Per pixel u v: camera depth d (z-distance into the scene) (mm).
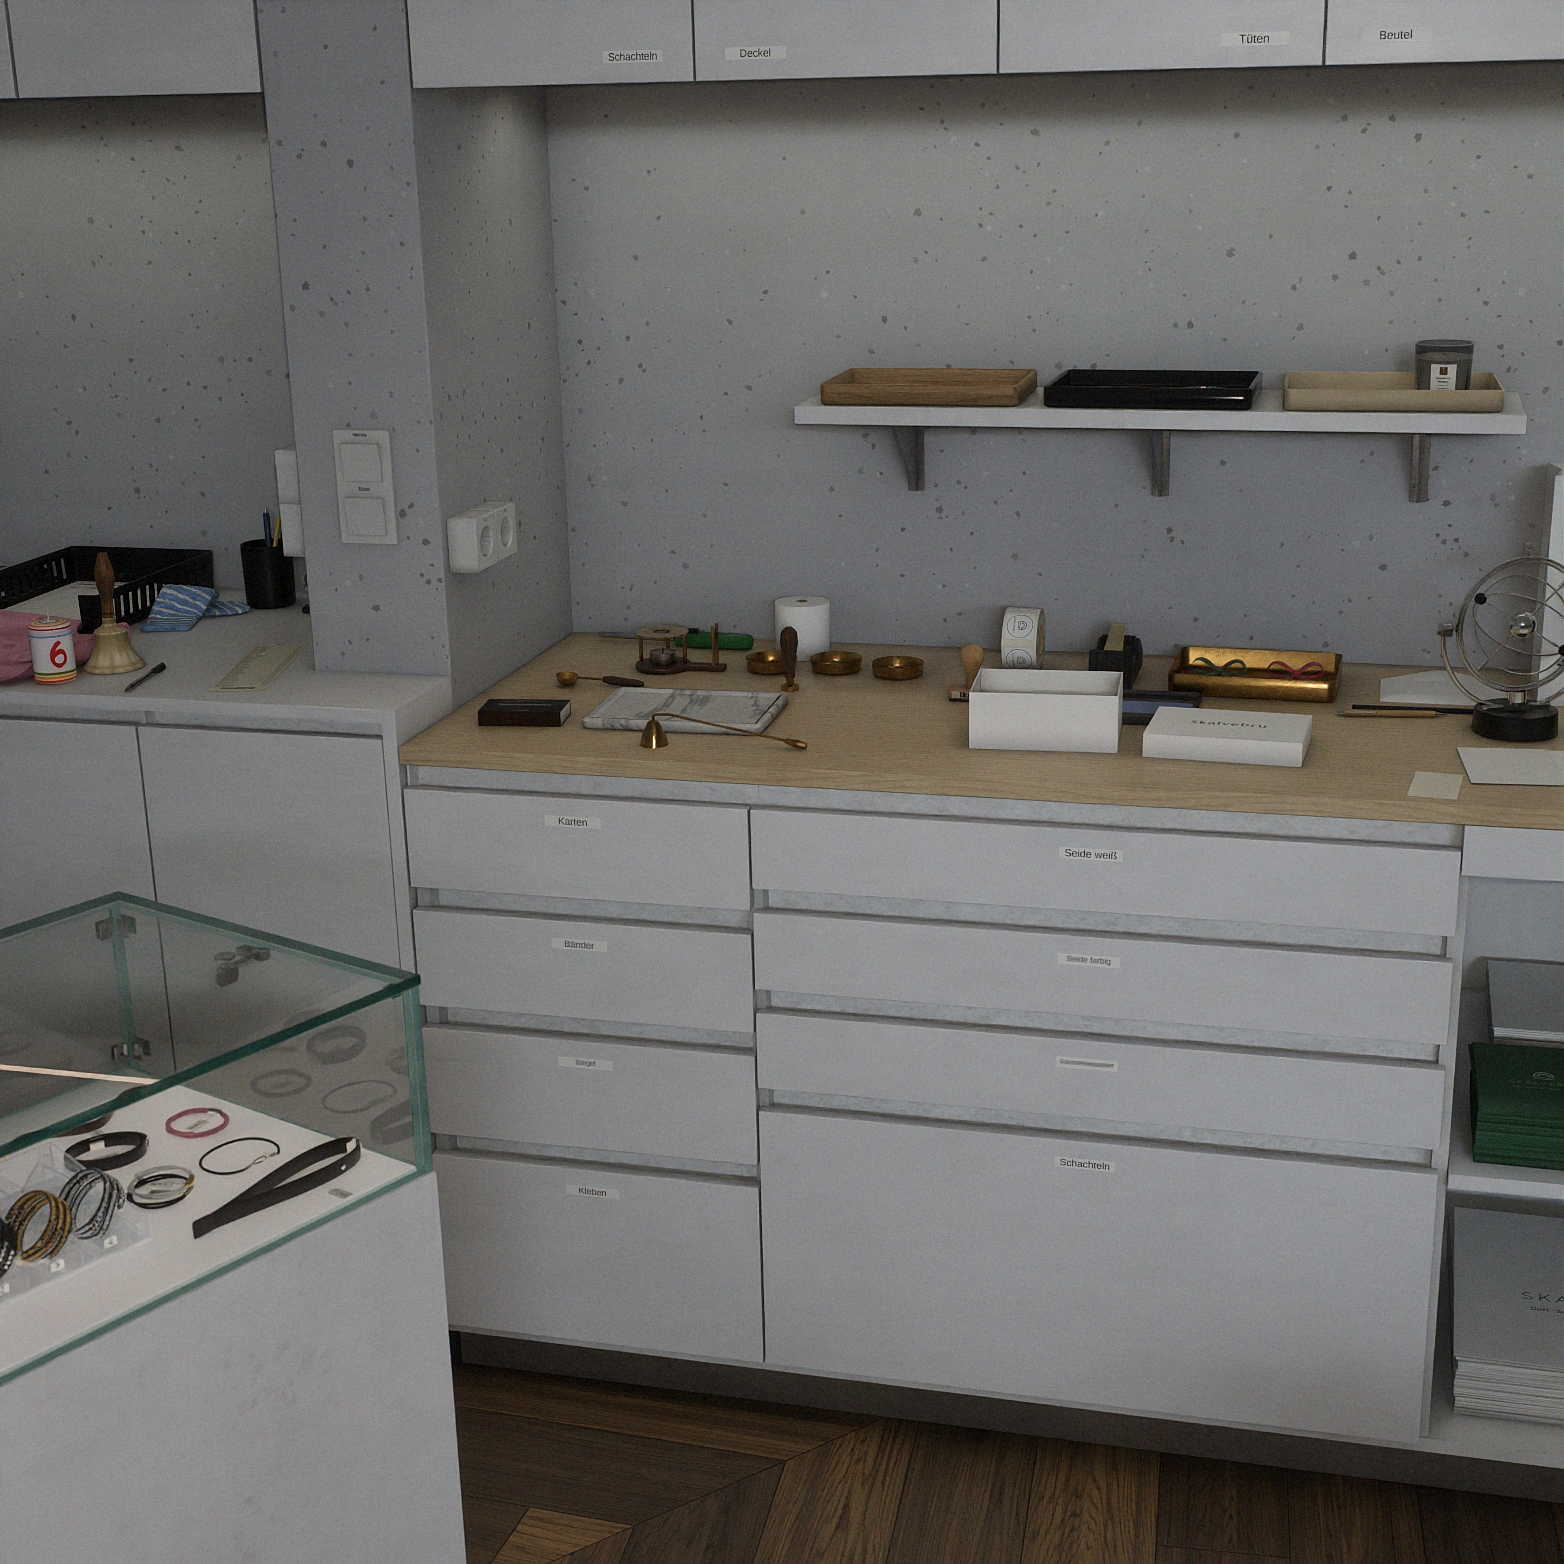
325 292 2851
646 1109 2877
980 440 3166
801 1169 2845
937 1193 2805
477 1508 2805
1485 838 2497
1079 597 3197
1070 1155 2742
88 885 2996
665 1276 2945
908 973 2726
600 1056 2871
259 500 3485
